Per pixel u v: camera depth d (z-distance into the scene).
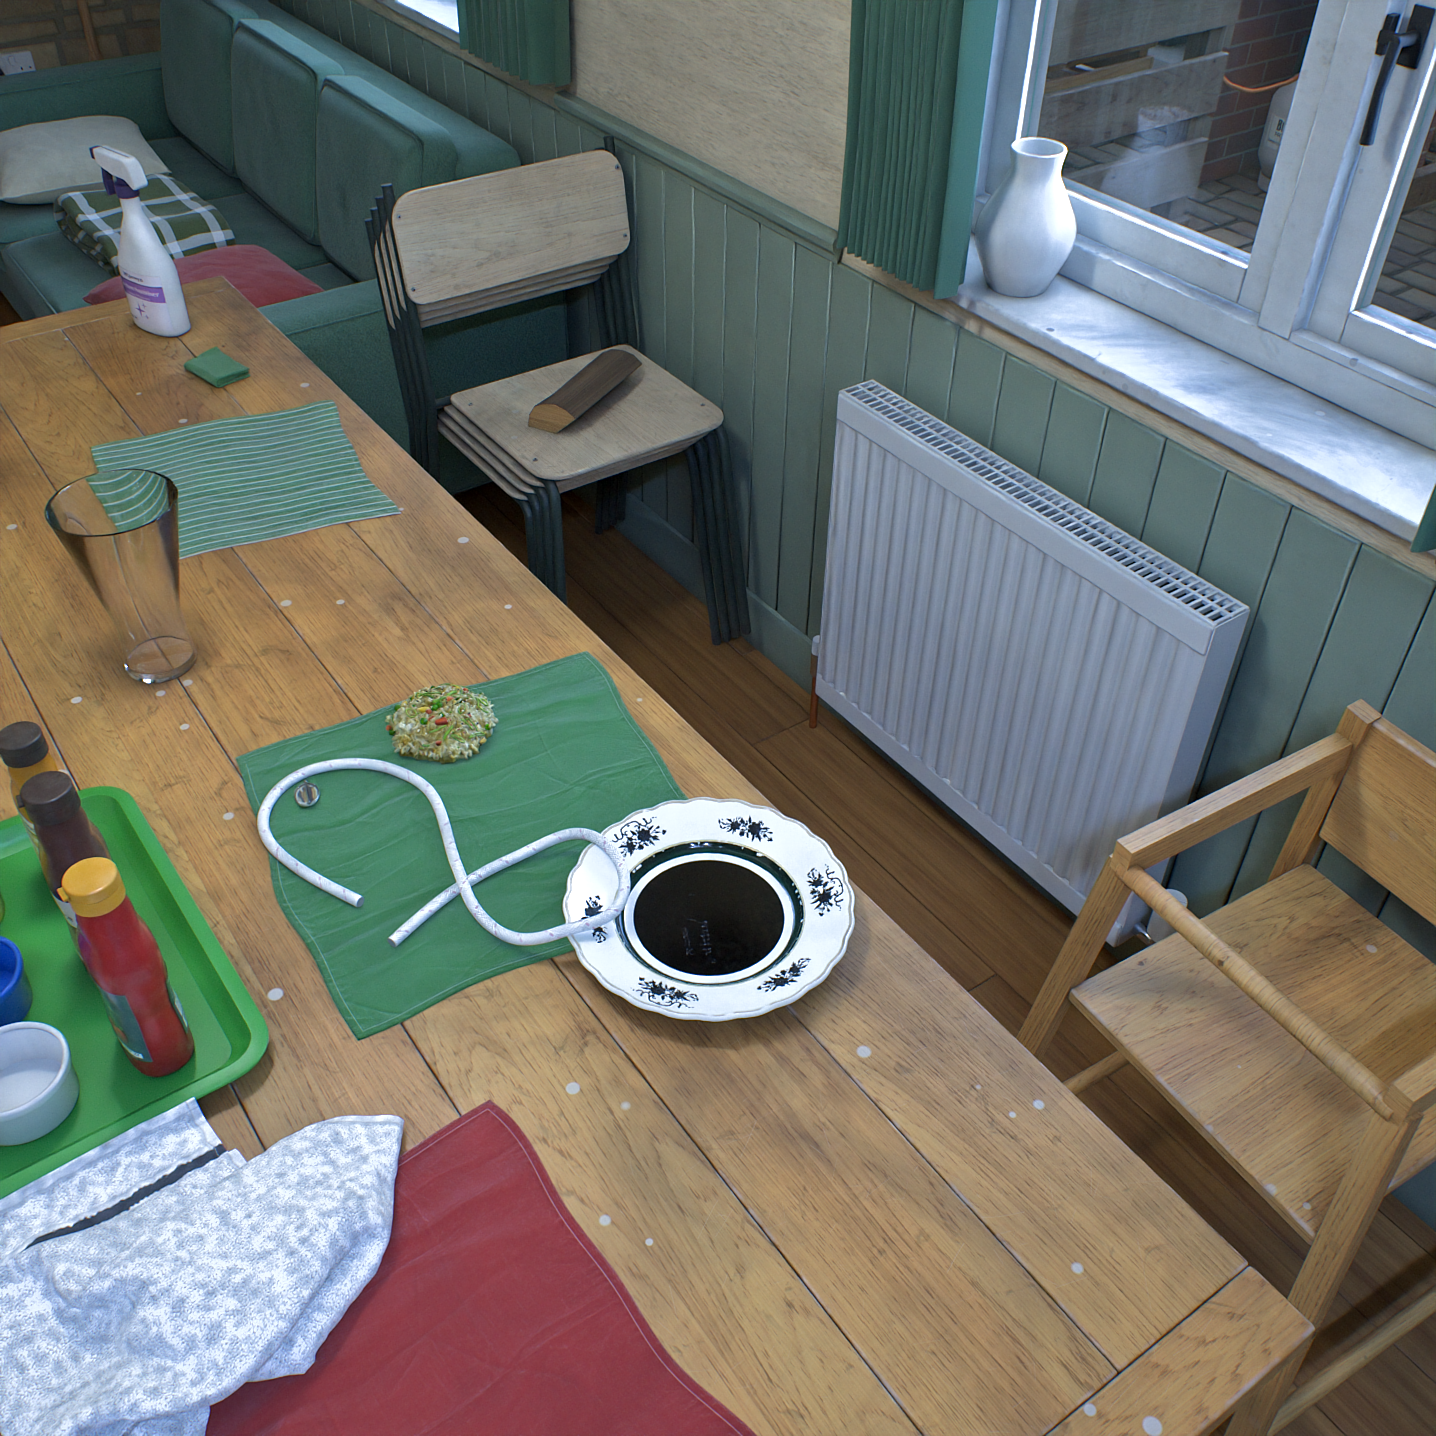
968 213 1.831
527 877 1.326
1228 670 1.779
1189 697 1.772
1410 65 1.507
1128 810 1.948
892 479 2.110
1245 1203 1.911
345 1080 1.153
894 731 2.364
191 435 1.948
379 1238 1.020
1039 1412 0.957
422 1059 1.170
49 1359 0.957
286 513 1.800
